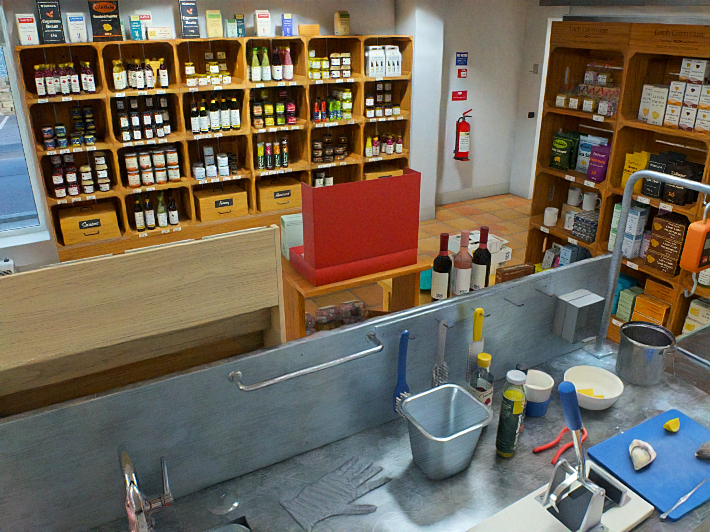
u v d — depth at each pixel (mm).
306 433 1283
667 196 2648
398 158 5382
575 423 949
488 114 5951
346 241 1647
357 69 4729
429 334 1366
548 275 1514
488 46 5641
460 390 1281
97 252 4145
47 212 4177
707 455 1233
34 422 959
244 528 1105
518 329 1532
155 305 1061
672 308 2709
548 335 1611
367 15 4891
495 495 1181
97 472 1054
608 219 3002
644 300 2868
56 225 4229
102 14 3696
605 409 1444
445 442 1151
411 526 1108
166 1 4076
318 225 1582
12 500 988
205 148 4410
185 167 4292
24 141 4126
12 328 946
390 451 1308
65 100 3684
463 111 5775
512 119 6142
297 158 4915
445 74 5508
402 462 1274
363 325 1254
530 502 1129
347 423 1336
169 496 1093
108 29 3753
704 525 1114
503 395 1230
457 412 1296
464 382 1497
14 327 947
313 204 1550
